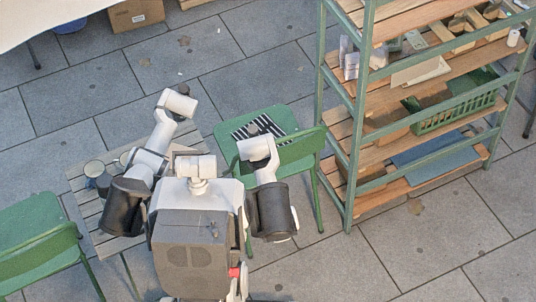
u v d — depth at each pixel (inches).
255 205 83.95
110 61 164.99
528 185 142.07
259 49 165.64
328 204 141.05
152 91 159.33
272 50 165.35
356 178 123.25
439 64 114.82
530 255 133.28
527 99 154.62
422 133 124.92
